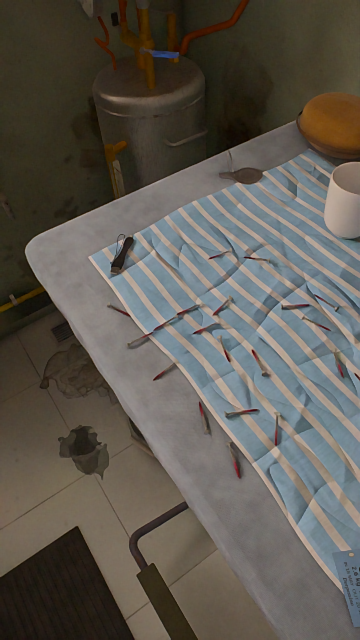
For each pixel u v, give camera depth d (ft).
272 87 3.590
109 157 3.258
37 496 4.267
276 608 1.259
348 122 2.406
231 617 3.561
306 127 2.593
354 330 1.837
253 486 1.475
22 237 4.704
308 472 1.487
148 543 3.947
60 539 3.997
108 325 1.940
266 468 1.504
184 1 3.976
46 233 2.357
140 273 2.119
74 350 5.320
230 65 3.885
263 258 2.132
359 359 1.749
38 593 3.729
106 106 3.157
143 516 4.093
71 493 4.266
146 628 3.550
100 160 4.630
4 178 4.156
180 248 2.212
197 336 1.867
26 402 4.919
